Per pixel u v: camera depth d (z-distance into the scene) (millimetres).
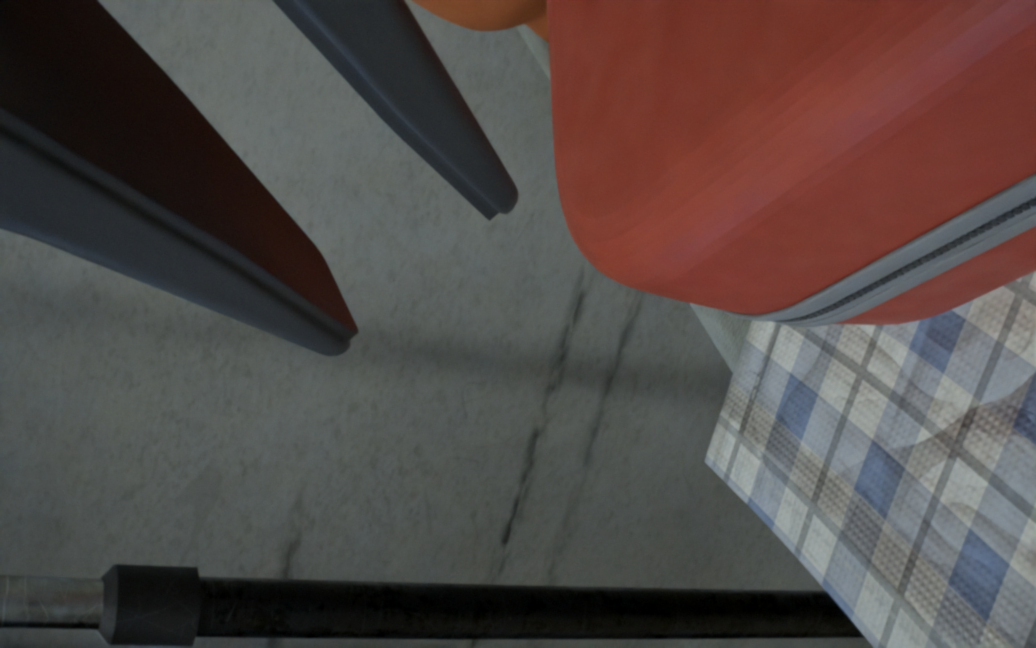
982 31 142
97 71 86
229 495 874
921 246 192
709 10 189
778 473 290
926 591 241
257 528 895
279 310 88
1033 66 145
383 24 75
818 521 274
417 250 846
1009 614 222
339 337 93
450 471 936
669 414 990
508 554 992
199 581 515
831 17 160
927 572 242
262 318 88
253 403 850
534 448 955
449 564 974
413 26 77
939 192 177
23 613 485
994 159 167
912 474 249
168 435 837
